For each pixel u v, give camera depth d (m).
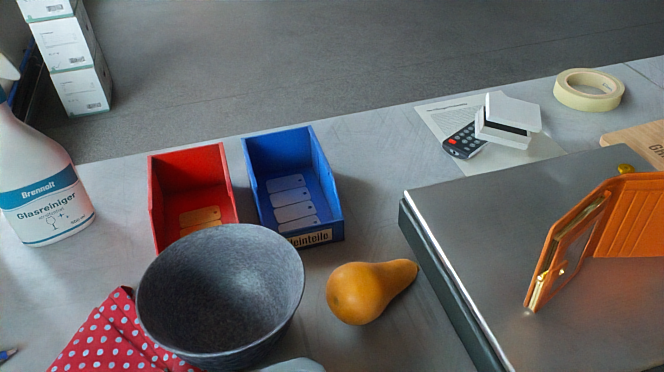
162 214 0.683
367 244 0.648
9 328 0.573
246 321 0.546
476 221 0.574
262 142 0.715
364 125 0.848
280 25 3.205
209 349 0.516
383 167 0.763
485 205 0.592
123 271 0.629
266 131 0.846
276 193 0.719
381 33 3.062
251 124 2.379
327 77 2.685
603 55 2.752
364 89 2.579
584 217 0.430
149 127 2.393
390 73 2.692
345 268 0.536
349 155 0.788
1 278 0.628
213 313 0.550
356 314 0.519
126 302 0.560
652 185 0.463
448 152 0.776
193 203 0.713
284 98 2.543
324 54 2.885
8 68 0.545
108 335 0.535
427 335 0.546
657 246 0.514
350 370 0.519
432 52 2.853
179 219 0.687
